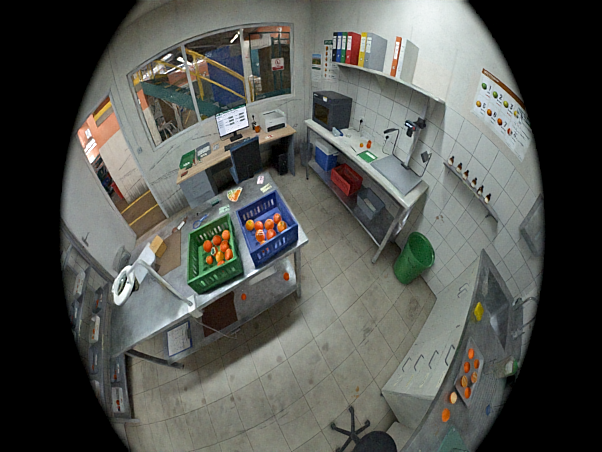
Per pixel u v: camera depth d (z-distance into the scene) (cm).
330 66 188.4
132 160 225.6
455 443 22.2
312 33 183.6
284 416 100.2
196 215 104.8
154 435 59.1
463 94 66.2
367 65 117.3
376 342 134.0
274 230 94.7
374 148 165.6
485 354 41.8
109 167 181.5
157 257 82.5
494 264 74.7
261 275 146.1
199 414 89.9
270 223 91.1
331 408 103.8
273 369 123.2
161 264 79.8
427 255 147.4
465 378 38.4
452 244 120.4
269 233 86.4
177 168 200.2
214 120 199.1
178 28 91.7
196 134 193.2
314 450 83.0
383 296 160.5
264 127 221.3
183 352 100.0
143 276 73.5
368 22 108.3
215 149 201.8
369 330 141.3
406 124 103.7
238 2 112.0
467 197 93.8
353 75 163.6
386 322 144.2
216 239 84.5
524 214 39.0
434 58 74.4
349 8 114.5
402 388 78.0
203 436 78.5
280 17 151.6
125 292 41.7
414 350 107.0
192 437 74.7
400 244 194.2
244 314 125.4
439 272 143.1
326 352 132.2
